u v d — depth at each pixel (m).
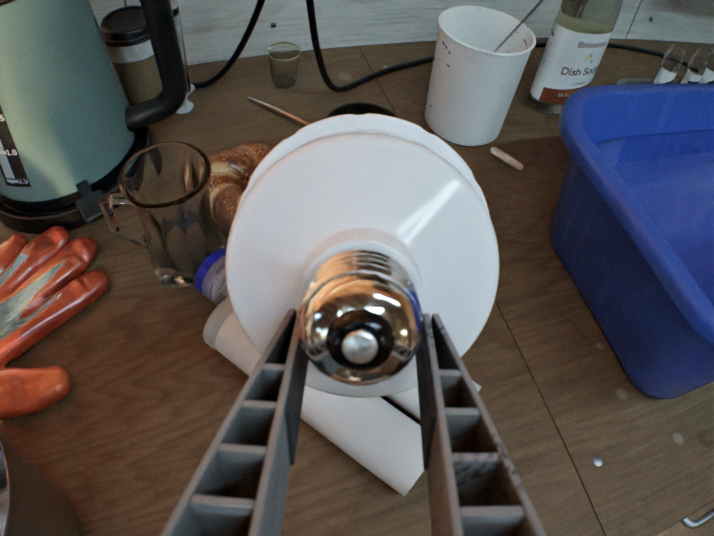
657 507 0.340
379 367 0.112
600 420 0.381
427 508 0.335
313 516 0.326
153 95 0.532
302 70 0.617
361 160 0.144
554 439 0.370
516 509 0.086
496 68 0.471
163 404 0.362
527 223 0.496
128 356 0.381
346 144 0.145
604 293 0.400
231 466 0.100
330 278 0.114
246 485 0.103
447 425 0.110
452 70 0.490
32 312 0.382
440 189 0.146
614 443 0.370
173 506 0.320
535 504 0.340
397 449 0.316
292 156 0.147
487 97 0.499
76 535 0.281
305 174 0.146
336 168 0.145
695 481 0.352
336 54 0.644
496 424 0.374
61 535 0.254
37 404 0.337
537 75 0.579
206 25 0.577
